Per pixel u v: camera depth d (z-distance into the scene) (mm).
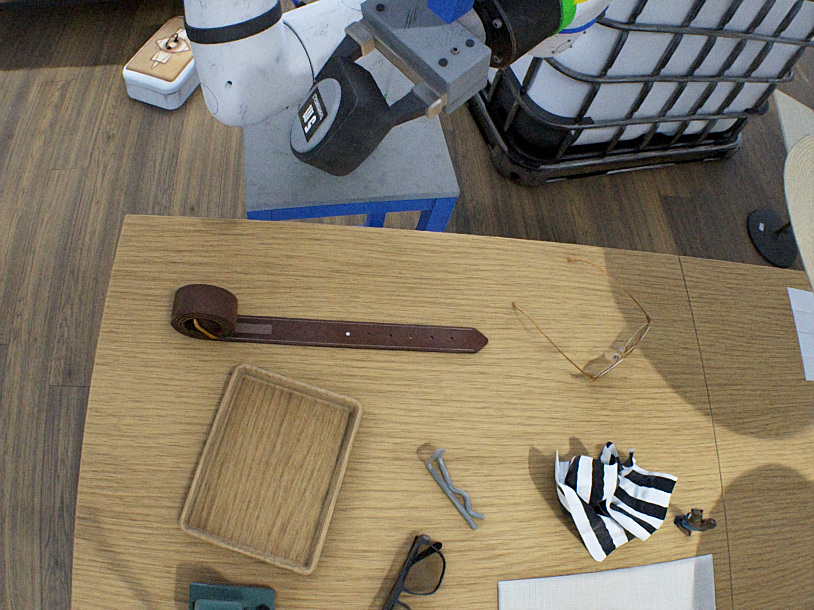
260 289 726
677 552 663
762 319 846
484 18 388
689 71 1715
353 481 645
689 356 790
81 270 1655
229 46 665
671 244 2084
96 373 642
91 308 1611
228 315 639
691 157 2326
